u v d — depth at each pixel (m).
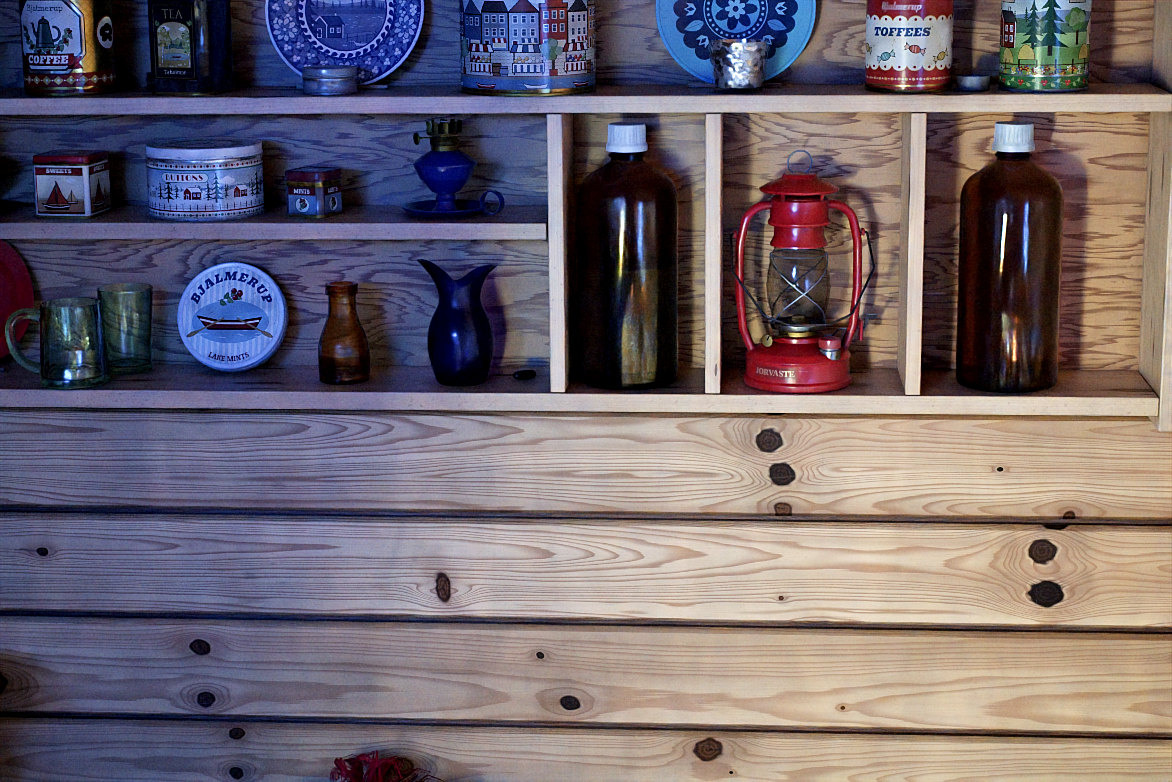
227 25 2.563
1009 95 2.442
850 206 2.632
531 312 2.691
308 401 2.581
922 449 2.697
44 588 2.828
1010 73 2.473
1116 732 2.761
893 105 2.454
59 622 2.838
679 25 2.574
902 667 2.760
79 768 2.880
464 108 2.493
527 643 2.792
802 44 2.557
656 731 2.811
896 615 2.746
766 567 2.746
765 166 2.630
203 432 2.766
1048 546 2.711
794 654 2.767
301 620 2.819
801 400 2.534
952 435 2.690
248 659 2.827
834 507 2.722
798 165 2.626
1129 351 2.643
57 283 2.731
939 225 2.628
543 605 2.780
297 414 2.751
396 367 2.706
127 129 2.681
